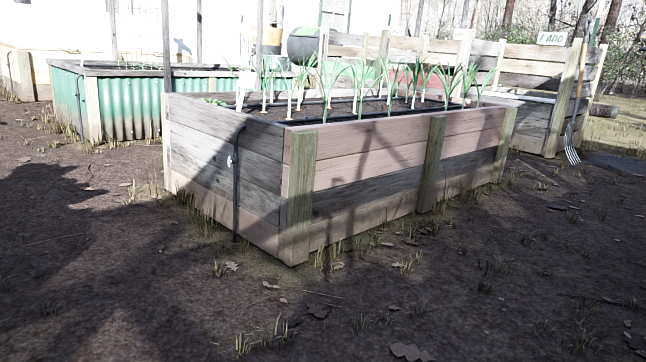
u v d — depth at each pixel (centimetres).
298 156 138.1
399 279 150.0
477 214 218.5
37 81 421.5
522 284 153.5
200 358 105.7
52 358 102.0
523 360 114.7
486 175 267.4
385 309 132.0
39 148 269.2
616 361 117.3
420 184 209.4
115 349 106.4
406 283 147.8
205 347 109.6
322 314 125.9
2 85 467.4
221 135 168.5
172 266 146.2
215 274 143.5
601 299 147.8
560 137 365.5
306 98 257.4
